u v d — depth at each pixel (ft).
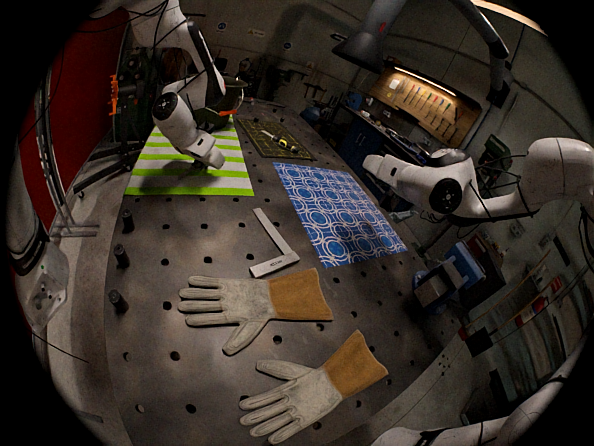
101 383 1.249
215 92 1.296
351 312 1.546
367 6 7.051
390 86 8.976
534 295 3.512
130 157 4.621
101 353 1.674
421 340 1.513
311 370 1.035
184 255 1.297
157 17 0.504
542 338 2.700
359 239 2.215
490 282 3.720
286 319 1.290
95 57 1.620
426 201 1.088
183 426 0.515
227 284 1.230
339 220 2.316
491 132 5.153
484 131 5.420
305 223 2.057
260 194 2.108
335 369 1.094
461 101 5.896
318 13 7.139
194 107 1.354
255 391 0.861
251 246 1.611
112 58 2.504
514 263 4.649
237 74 8.178
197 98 1.275
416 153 7.337
